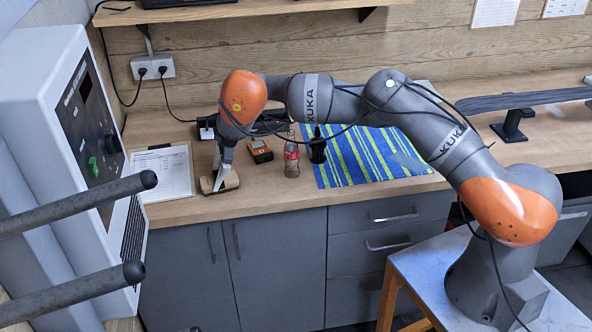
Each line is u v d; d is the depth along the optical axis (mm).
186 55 1680
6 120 691
